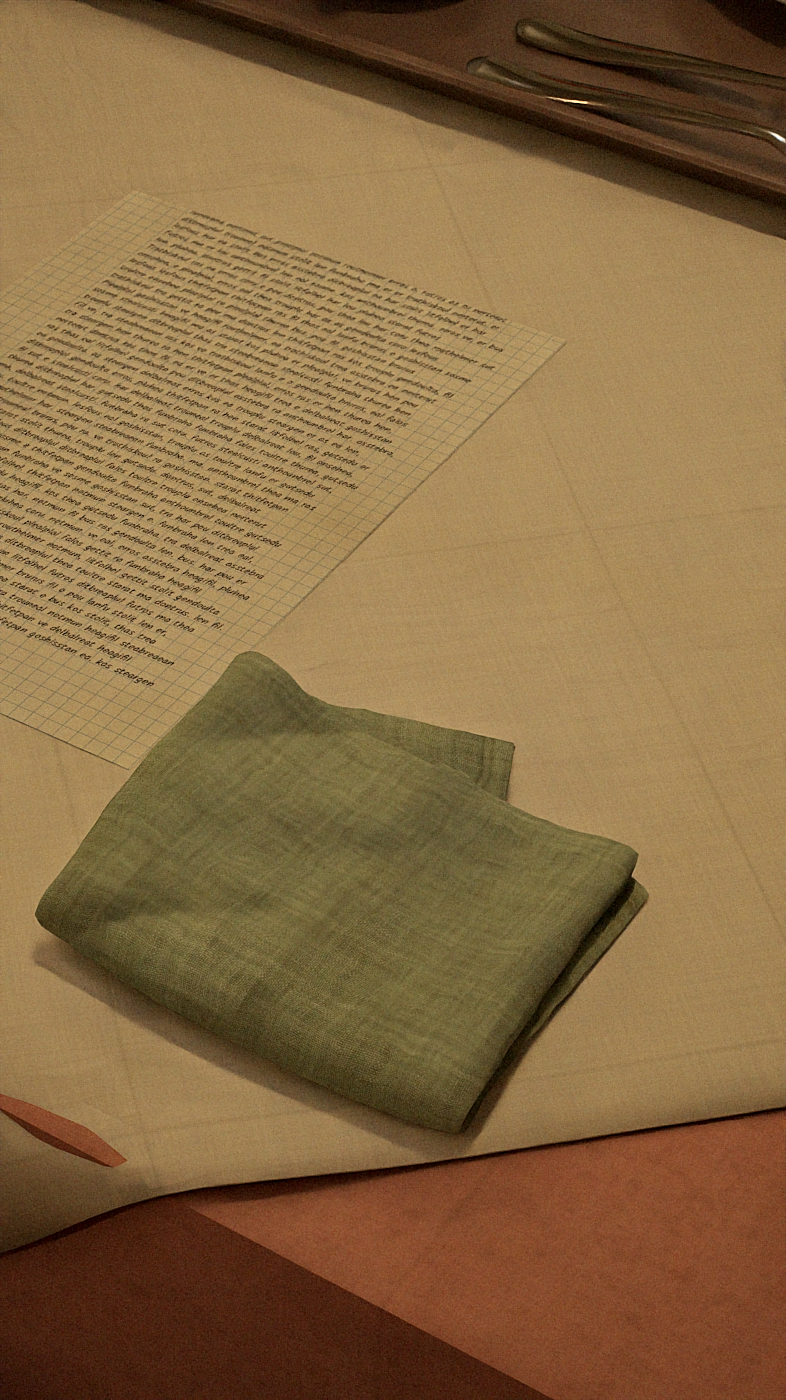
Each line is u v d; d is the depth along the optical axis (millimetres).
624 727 806
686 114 1023
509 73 1059
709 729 806
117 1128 699
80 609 841
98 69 1070
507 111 1040
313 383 925
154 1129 697
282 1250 675
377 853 746
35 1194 707
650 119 1042
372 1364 676
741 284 969
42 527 869
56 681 818
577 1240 677
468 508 878
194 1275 696
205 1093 705
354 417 912
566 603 846
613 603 846
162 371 929
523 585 852
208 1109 701
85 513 875
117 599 845
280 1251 675
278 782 762
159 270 972
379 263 977
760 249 985
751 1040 721
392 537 868
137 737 801
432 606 844
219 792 753
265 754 768
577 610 843
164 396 919
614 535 869
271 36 1082
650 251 983
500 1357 653
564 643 832
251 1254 680
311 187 1012
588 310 957
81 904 727
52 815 779
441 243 986
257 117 1046
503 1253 674
